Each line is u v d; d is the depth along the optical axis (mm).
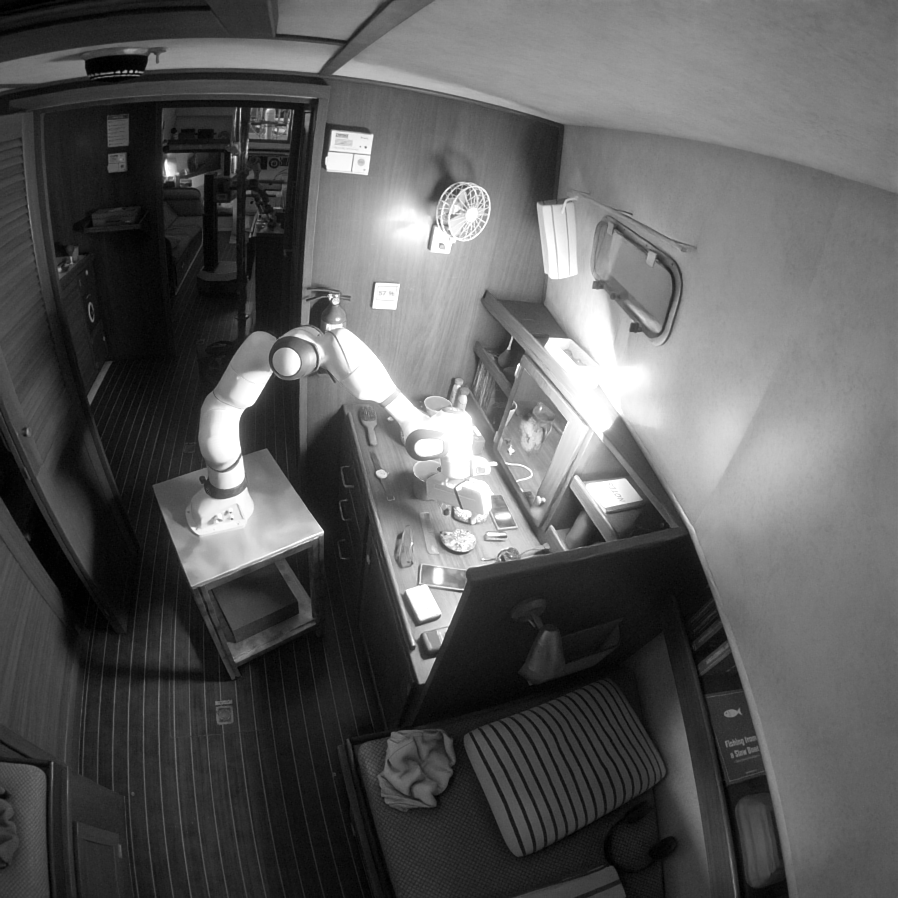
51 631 1178
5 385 837
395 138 1181
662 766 999
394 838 842
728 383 702
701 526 800
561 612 885
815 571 469
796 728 439
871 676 338
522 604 778
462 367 1832
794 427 537
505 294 1667
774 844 530
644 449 1028
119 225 2259
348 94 1053
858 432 411
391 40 476
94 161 2077
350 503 1684
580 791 902
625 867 827
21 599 1024
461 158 1279
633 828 914
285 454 2627
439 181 1311
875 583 362
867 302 385
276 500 1436
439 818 894
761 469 616
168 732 1331
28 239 880
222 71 889
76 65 546
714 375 740
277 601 1631
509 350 1650
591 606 922
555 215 1165
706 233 700
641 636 1265
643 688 1279
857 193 369
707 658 871
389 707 1351
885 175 278
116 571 1573
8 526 1025
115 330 2862
